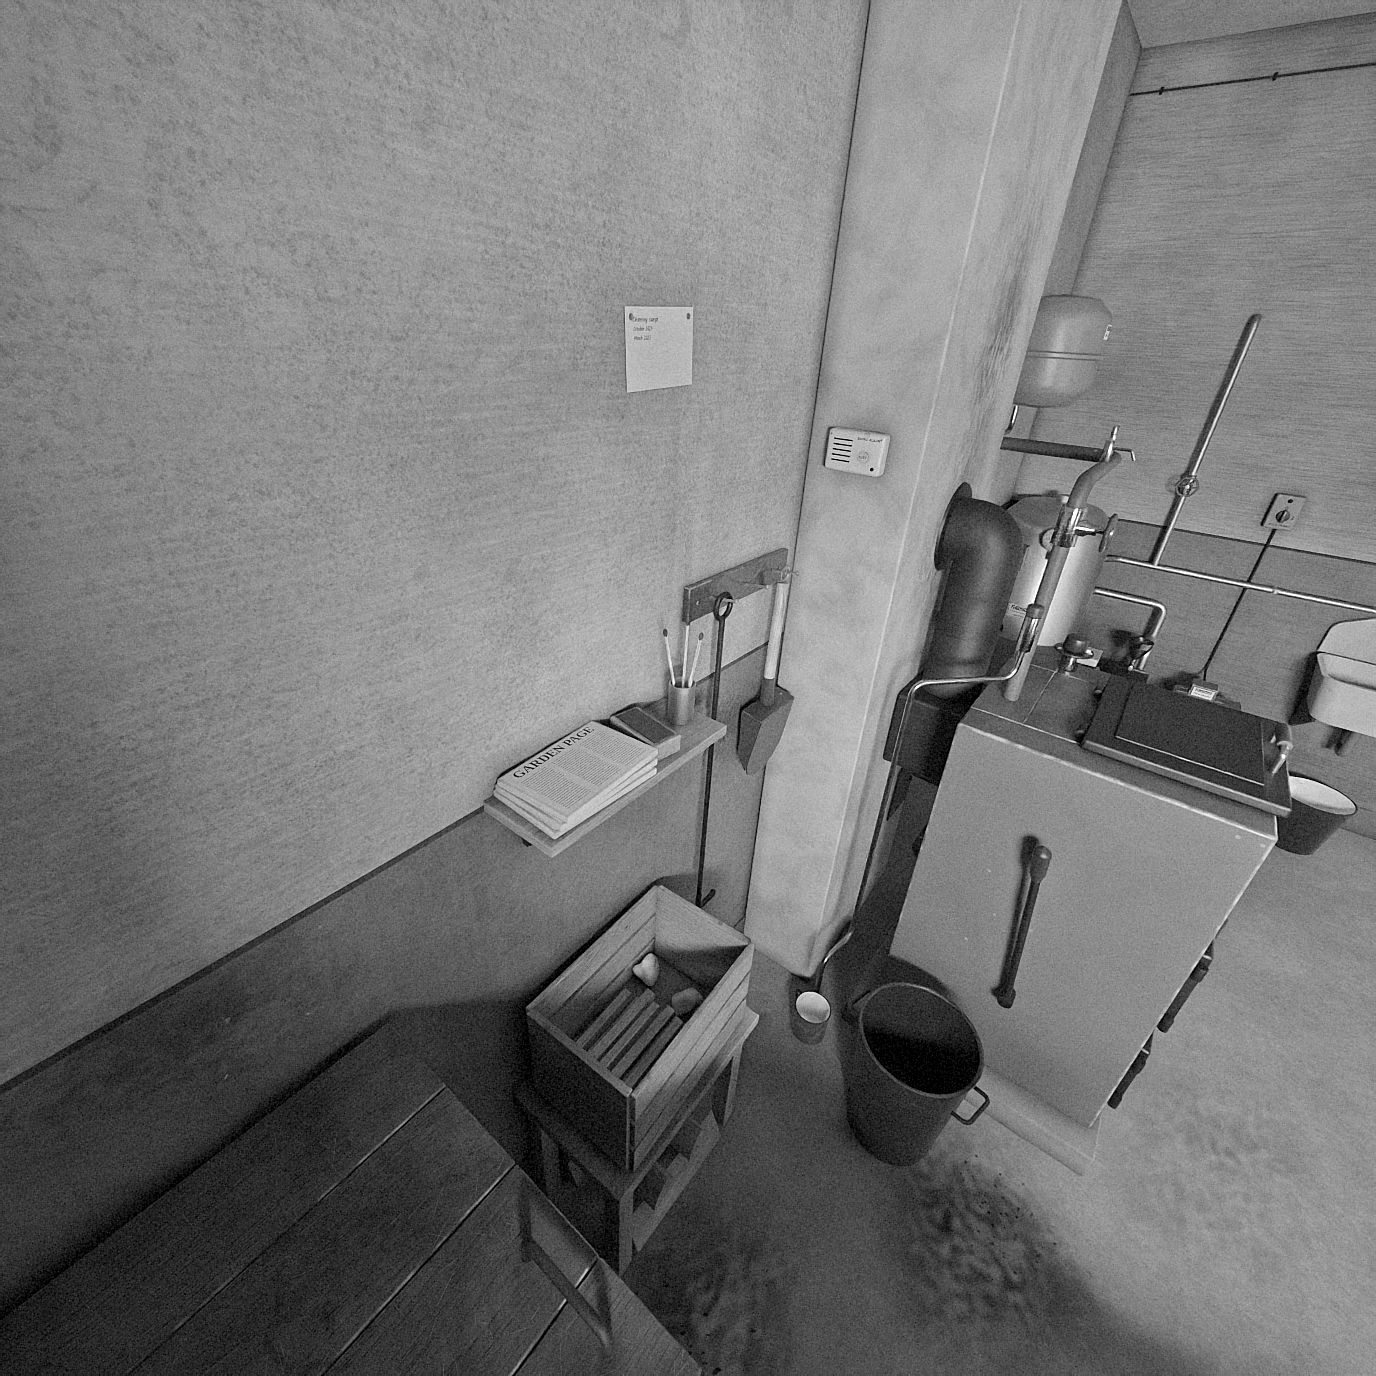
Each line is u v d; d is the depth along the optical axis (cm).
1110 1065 147.7
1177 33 222.7
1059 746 135.0
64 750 54.0
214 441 55.1
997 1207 149.0
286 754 69.2
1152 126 240.3
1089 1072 151.7
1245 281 239.6
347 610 69.2
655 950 152.9
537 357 77.4
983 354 131.7
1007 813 141.5
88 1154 66.7
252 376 55.6
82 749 54.9
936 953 167.1
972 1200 150.0
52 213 43.7
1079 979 144.9
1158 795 121.9
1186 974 130.1
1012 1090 164.8
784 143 99.5
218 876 67.8
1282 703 276.6
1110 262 260.8
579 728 106.8
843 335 124.5
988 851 147.6
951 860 154.5
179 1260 67.3
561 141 70.7
